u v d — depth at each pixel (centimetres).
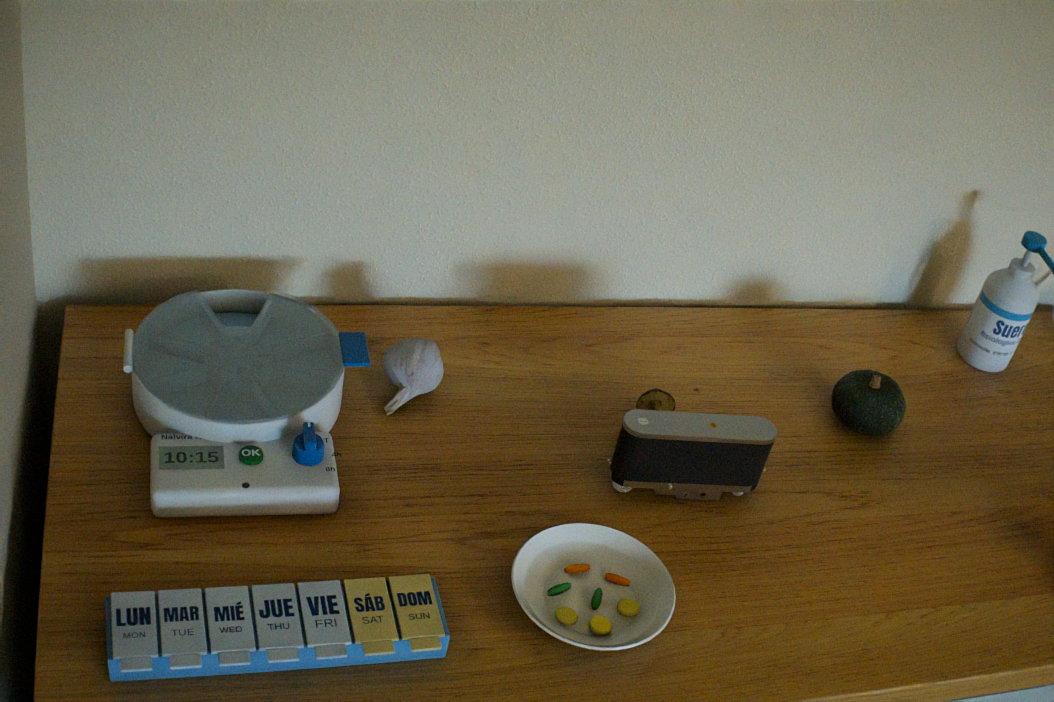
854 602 103.4
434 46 109.0
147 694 83.7
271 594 89.3
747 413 120.8
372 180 116.2
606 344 125.2
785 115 122.2
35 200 108.7
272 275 120.2
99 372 108.2
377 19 106.0
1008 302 128.6
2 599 88.9
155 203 112.1
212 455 98.9
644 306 133.7
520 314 126.5
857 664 98.0
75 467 98.9
